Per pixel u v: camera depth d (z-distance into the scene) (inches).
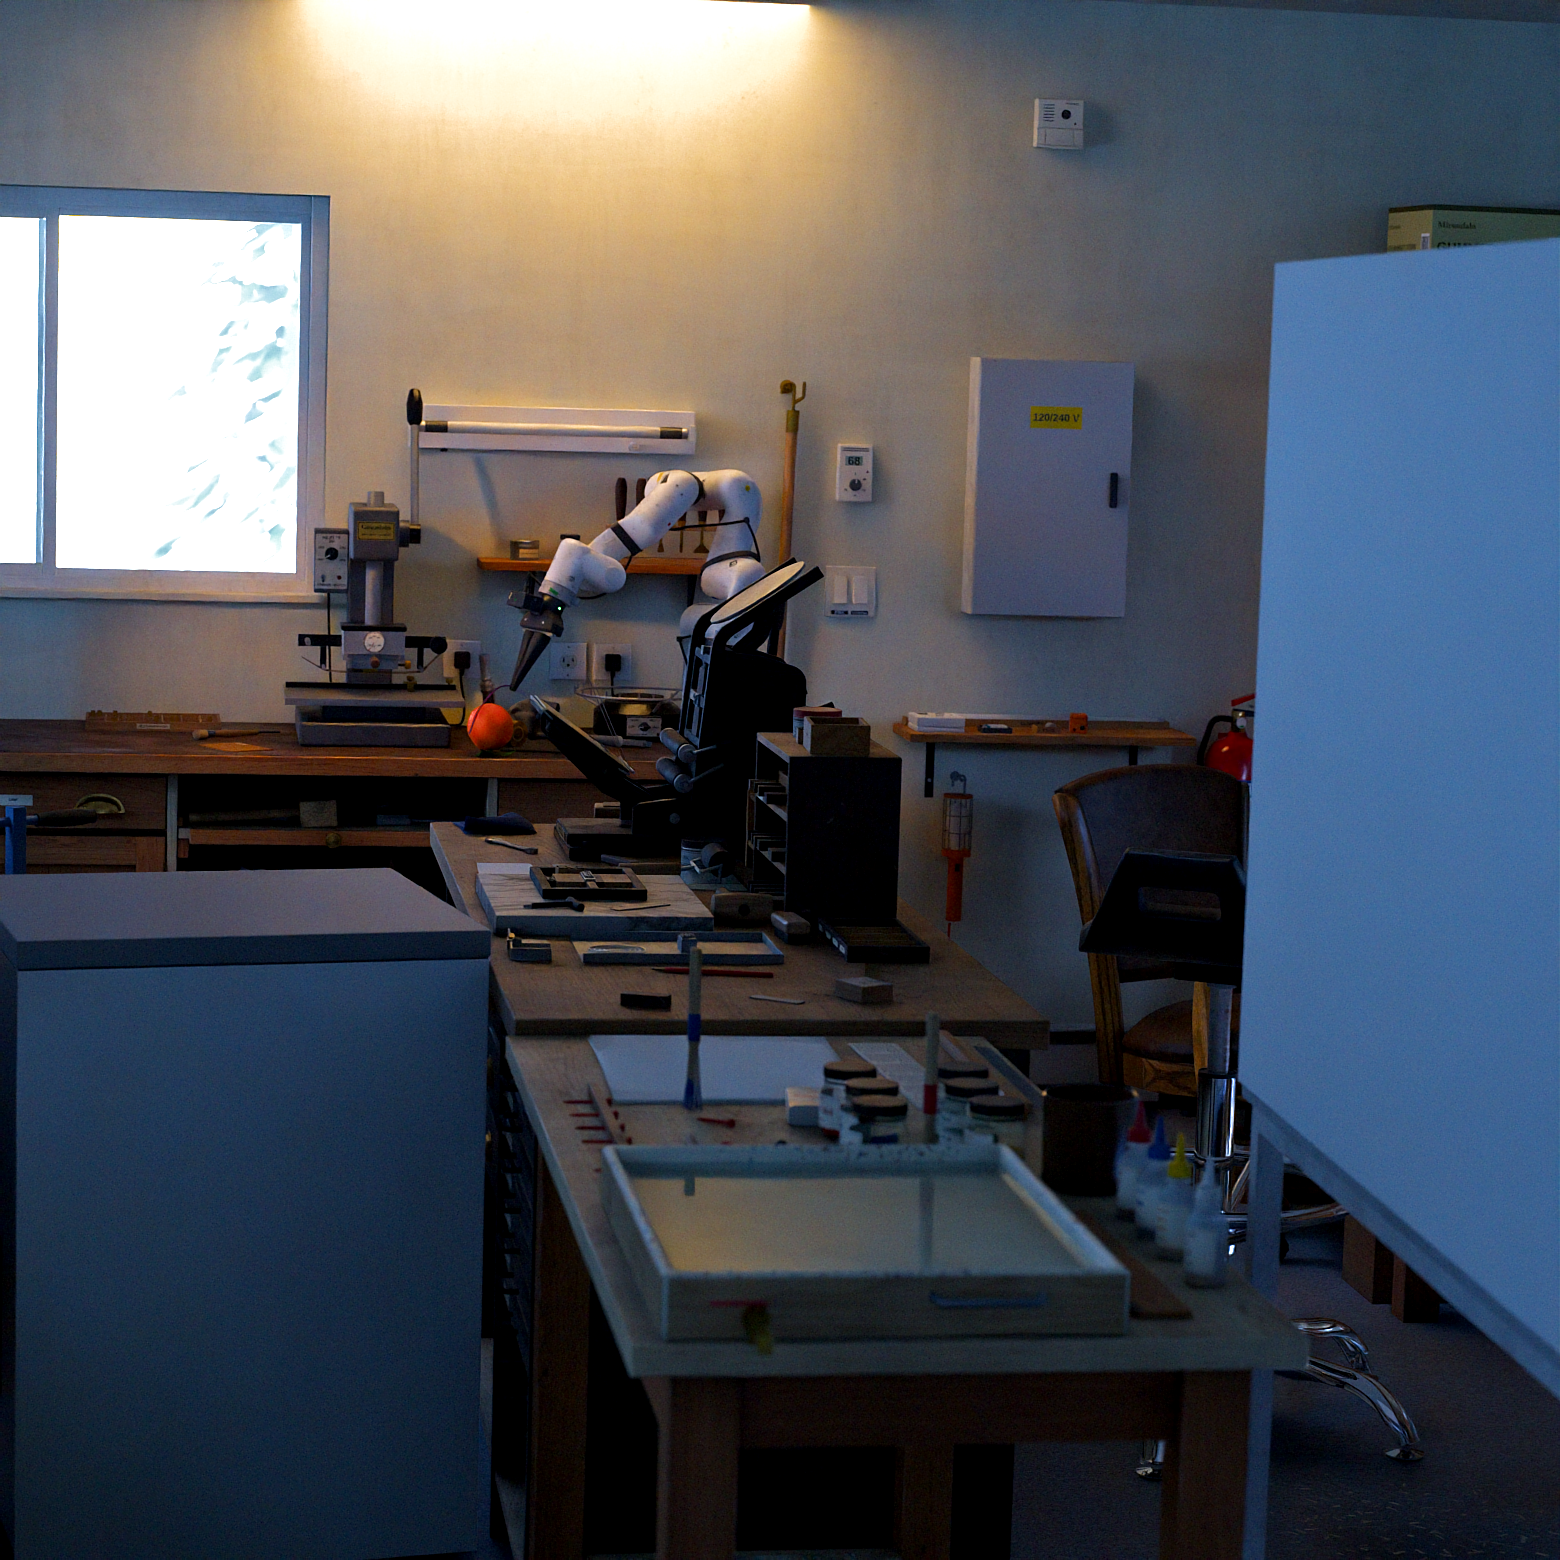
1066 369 322.10
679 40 317.86
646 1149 146.11
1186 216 326.60
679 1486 128.33
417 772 295.83
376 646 306.74
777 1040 181.72
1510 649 126.34
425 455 318.77
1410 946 137.75
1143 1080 286.83
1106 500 324.06
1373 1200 142.98
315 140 314.12
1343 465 148.42
